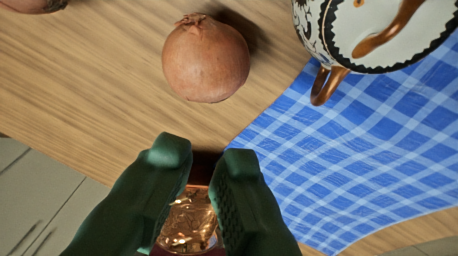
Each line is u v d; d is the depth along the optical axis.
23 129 0.426
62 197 1.737
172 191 0.102
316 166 0.329
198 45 0.194
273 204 0.109
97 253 0.077
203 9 0.240
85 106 0.358
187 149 0.113
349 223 0.383
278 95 0.278
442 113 0.249
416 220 0.349
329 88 0.195
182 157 0.109
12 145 1.767
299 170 0.340
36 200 1.655
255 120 0.304
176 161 0.107
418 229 0.360
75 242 0.078
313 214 0.390
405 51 0.162
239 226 0.096
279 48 0.246
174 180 0.104
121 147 0.398
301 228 0.420
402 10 0.139
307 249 0.458
